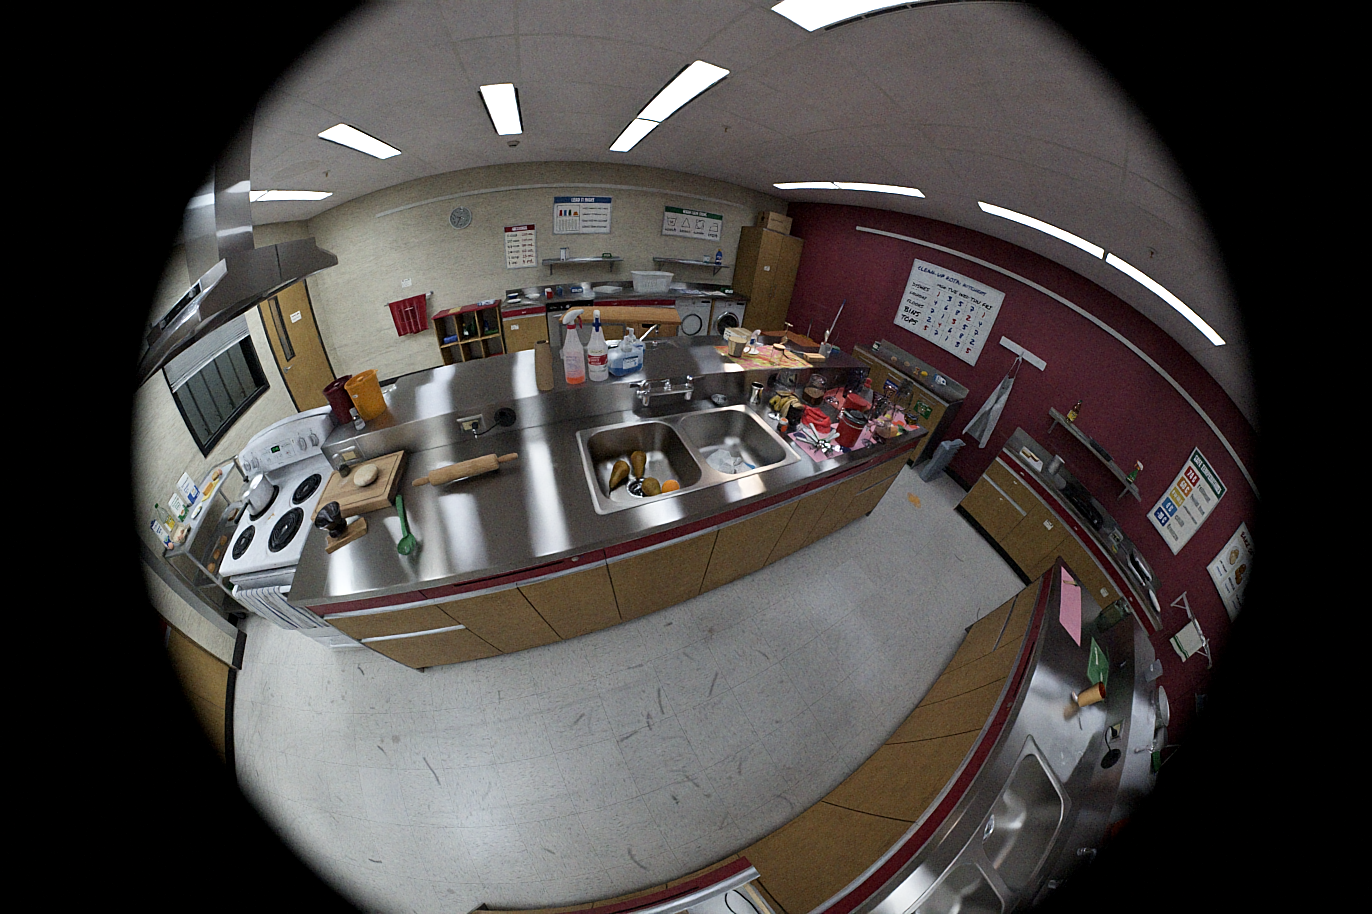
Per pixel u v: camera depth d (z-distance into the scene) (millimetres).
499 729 842
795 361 1706
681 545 1047
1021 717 347
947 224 2020
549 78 709
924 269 2501
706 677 1240
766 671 1283
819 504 1432
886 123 854
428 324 2846
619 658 1260
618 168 2737
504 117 1040
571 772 781
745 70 720
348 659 728
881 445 1382
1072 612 580
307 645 608
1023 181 609
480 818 465
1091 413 1229
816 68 584
